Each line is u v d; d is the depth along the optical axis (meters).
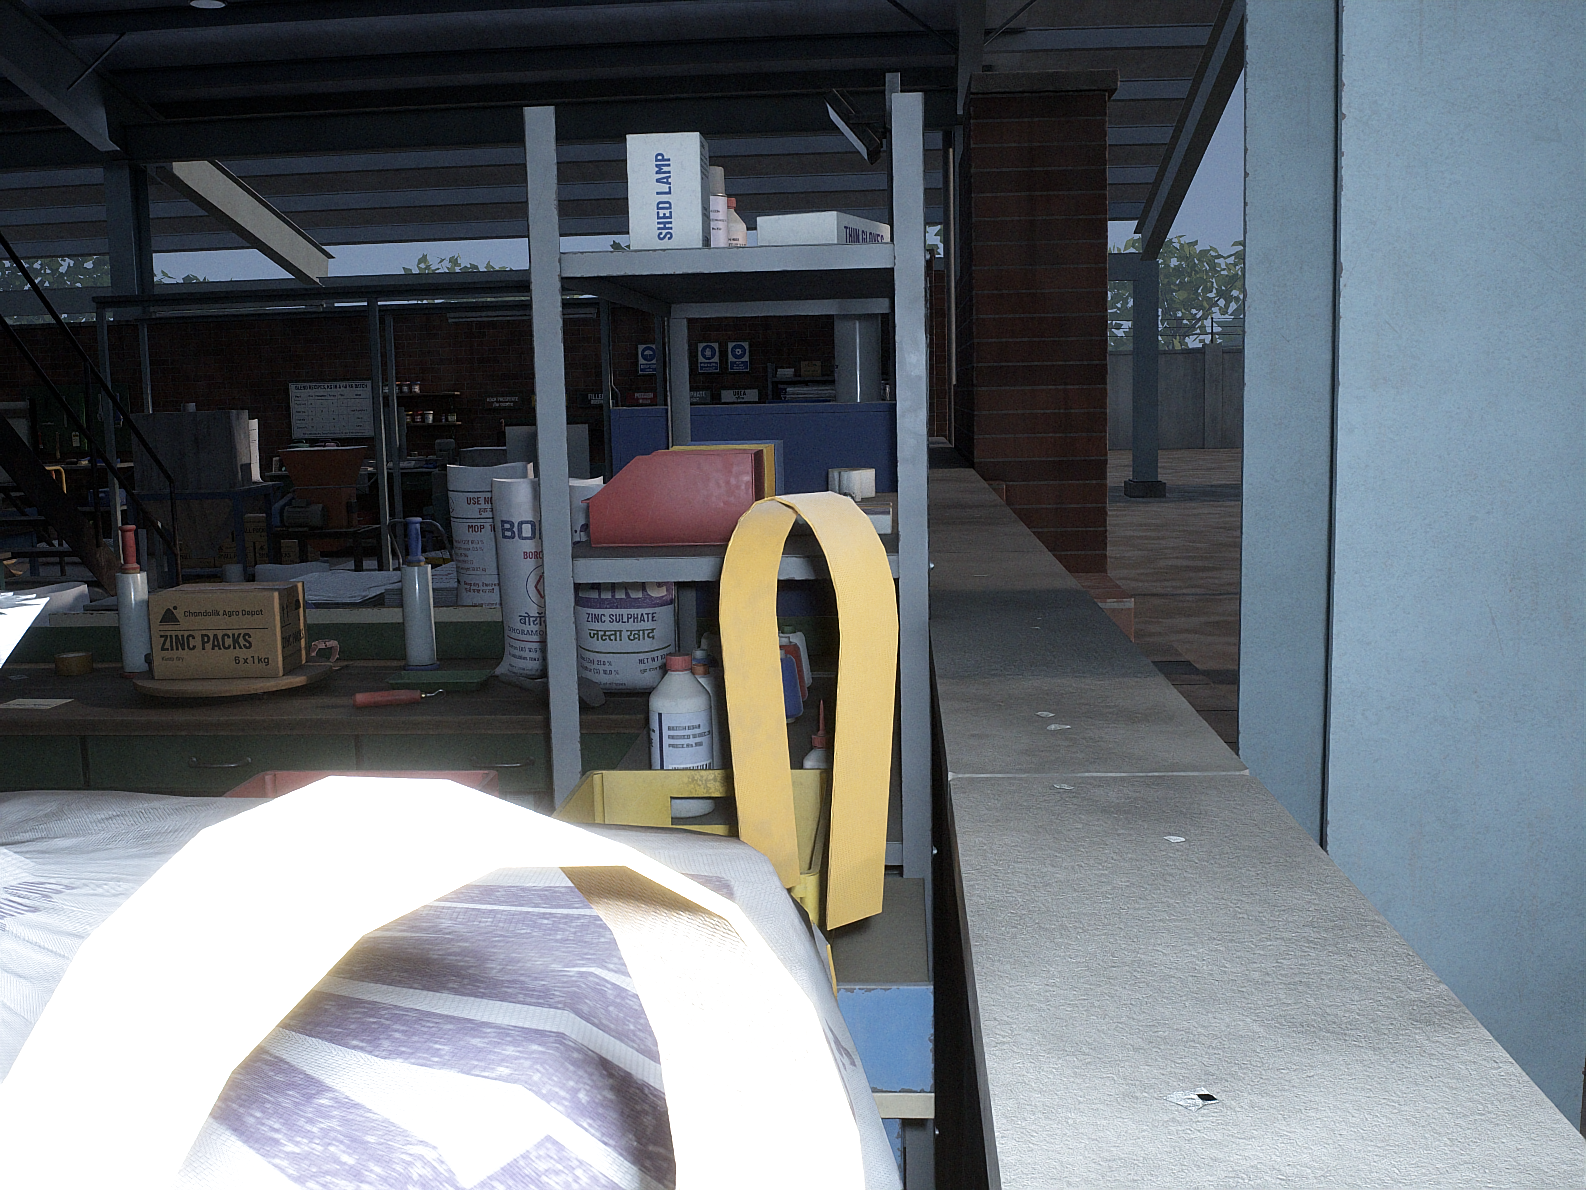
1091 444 5.381
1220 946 0.787
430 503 15.337
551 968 0.657
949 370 15.716
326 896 0.182
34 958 0.599
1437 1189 0.540
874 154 5.078
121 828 0.833
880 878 1.022
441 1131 0.504
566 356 15.045
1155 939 0.800
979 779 1.137
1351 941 0.787
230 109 16.284
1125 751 1.212
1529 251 1.425
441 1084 0.536
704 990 0.245
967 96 5.417
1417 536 1.469
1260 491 1.871
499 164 17.824
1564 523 1.458
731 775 1.804
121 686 3.659
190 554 12.921
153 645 3.466
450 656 3.950
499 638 3.935
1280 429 1.858
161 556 12.703
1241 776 1.125
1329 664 1.502
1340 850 1.517
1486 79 1.406
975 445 5.407
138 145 15.658
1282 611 1.889
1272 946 0.784
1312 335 1.839
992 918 0.839
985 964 0.772
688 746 2.088
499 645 3.937
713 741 2.295
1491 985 1.527
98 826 0.829
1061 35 14.932
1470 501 1.461
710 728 2.115
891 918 1.772
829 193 19.448
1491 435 1.451
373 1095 0.524
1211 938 0.798
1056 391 5.363
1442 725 1.493
